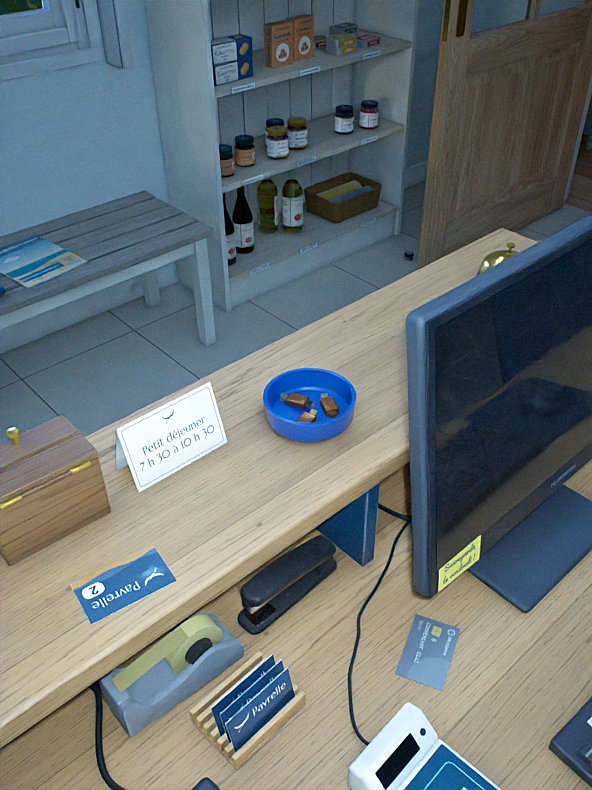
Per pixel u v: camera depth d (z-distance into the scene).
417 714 0.749
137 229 2.456
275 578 0.866
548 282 0.709
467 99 2.714
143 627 0.665
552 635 0.871
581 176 3.910
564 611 0.896
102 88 2.471
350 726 0.786
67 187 2.549
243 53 2.438
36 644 0.650
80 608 0.680
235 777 0.745
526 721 0.789
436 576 0.764
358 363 0.978
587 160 4.087
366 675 0.832
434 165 2.757
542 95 3.031
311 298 2.950
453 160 2.814
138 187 2.740
